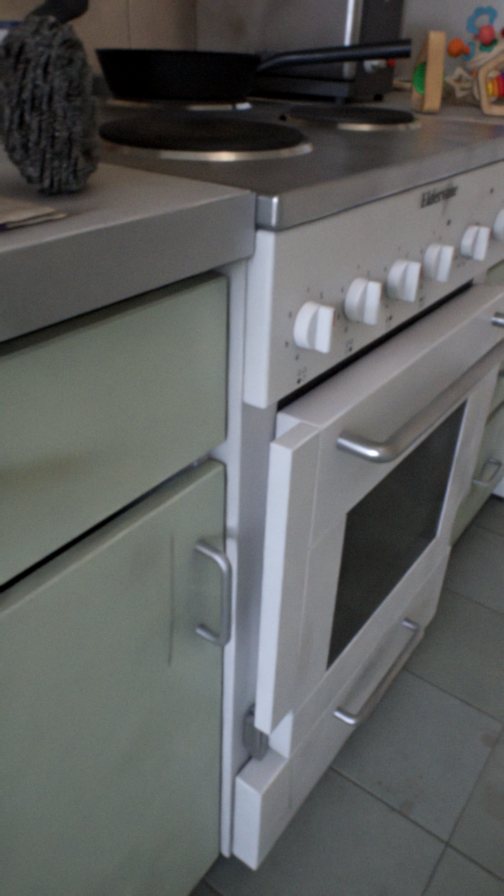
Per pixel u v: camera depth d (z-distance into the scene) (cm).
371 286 54.0
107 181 43.4
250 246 44.0
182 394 46.6
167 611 54.7
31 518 38.9
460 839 97.6
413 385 67.9
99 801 56.0
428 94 88.4
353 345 58.9
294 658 66.3
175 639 57.3
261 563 63.7
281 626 60.7
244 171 48.3
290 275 46.7
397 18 97.9
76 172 37.5
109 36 99.3
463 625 133.4
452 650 127.8
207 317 46.0
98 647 48.6
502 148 71.7
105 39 98.9
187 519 52.5
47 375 36.3
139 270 36.6
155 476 47.2
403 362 65.0
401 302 64.4
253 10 97.1
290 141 56.3
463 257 73.7
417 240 62.5
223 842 83.6
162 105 83.8
